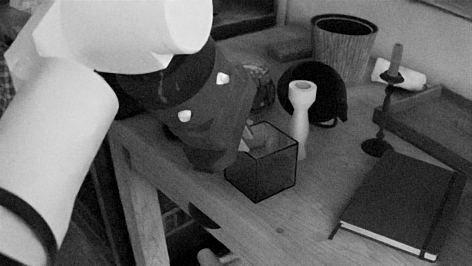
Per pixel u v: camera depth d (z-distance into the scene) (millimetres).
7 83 1010
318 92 728
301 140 737
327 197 700
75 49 315
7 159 228
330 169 753
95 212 1578
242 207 659
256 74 804
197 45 322
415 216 666
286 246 615
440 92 992
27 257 229
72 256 1680
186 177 697
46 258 245
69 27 299
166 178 748
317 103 722
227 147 479
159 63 328
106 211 1195
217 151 479
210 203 682
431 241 632
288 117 858
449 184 734
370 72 1060
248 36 1144
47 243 238
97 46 309
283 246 614
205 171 498
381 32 1084
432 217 669
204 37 330
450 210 687
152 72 350
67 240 1734
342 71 936
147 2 279
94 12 289
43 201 237
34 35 279
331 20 962
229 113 470
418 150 832
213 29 1126
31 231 231
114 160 1006
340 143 814
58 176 249
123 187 1042
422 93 940
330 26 969
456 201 706
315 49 926
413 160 772
